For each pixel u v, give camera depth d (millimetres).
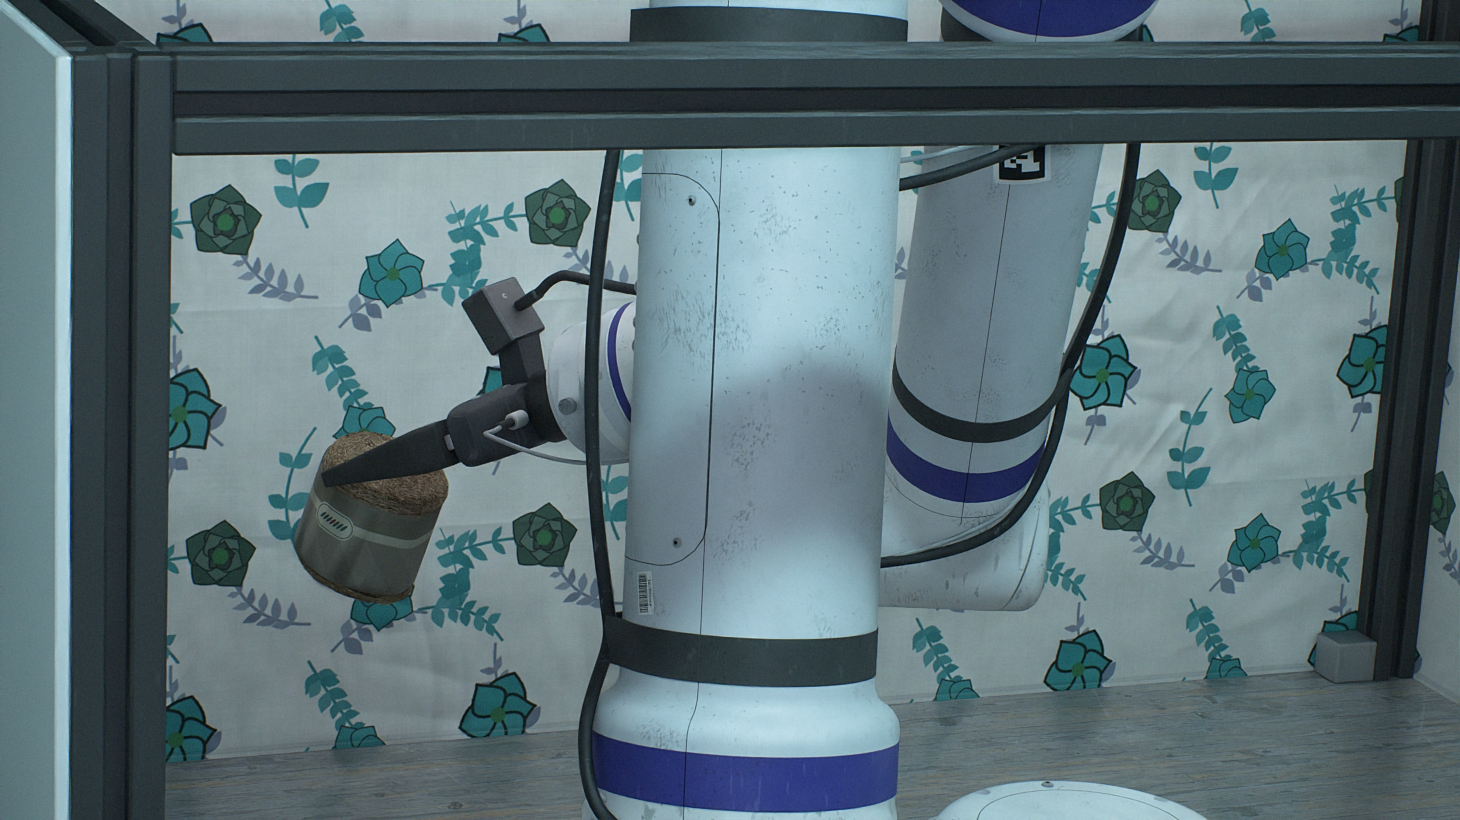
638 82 1355
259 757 2538
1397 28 2751
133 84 1283
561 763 2560
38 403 1339
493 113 1341
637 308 1640
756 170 1583
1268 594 2847
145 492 1322
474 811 2452
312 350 2477
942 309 1861
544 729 2627
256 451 2481
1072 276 1858
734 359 1590
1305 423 2816
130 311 1308
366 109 1325
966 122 1414
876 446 1628
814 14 1580
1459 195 2768
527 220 2513
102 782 1346
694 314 1597
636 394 1635
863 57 1389
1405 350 2796
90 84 1273
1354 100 1492
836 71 1386
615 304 2557
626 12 2500
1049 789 1709
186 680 2506
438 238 2491
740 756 1585
